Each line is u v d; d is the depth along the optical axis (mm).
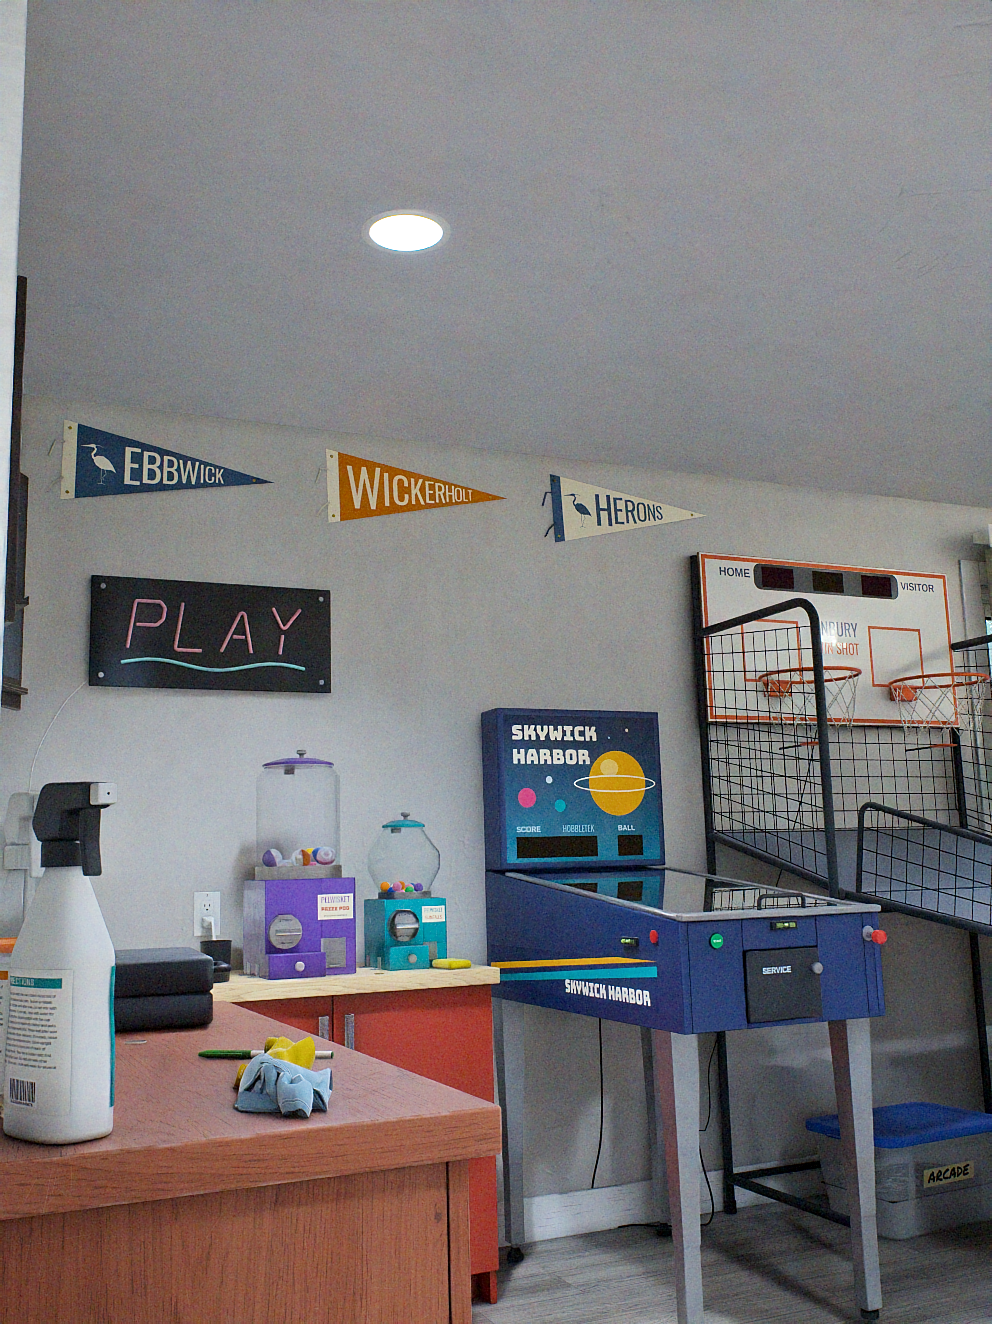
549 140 2291
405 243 2645
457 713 3781
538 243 2670
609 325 3087
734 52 2057
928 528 4684
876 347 3268
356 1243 976
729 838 3967
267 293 2863
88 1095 937
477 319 3031
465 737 3779
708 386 3503
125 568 3447
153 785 3383
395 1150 988
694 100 2184
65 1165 890
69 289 2816
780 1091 4026
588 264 2770
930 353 3317
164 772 3401
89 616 3387
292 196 2456
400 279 2814
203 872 3400
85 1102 934
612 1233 3655
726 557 4193
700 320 3073
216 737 3474
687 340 3189
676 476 4253
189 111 2173
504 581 3920
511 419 3716
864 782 4367
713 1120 3911
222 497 3592
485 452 3967
